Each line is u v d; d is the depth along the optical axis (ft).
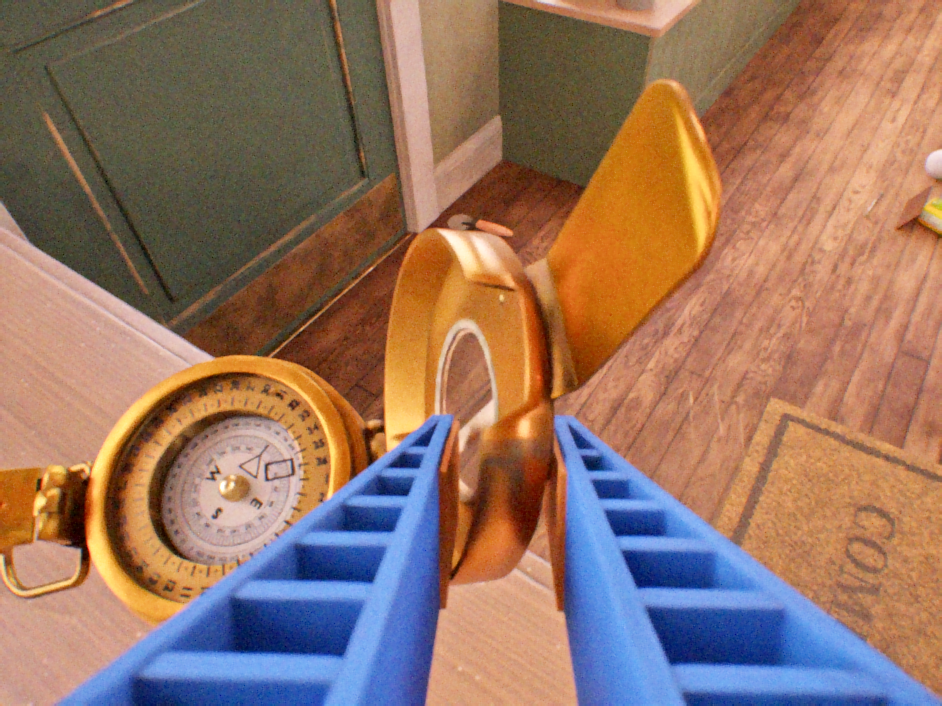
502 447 0.285
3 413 1.044
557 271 0.302
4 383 1.085
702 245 0.197
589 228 0.269
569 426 0.359
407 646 0.192
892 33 8.511
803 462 4.334
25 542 0.424
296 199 4.772
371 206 5.500
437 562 0.285
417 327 0.459
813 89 7.628
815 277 5.545
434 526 0.270
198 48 3.656
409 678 0.197
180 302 4.311
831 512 4.094
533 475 0.293
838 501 4.145
